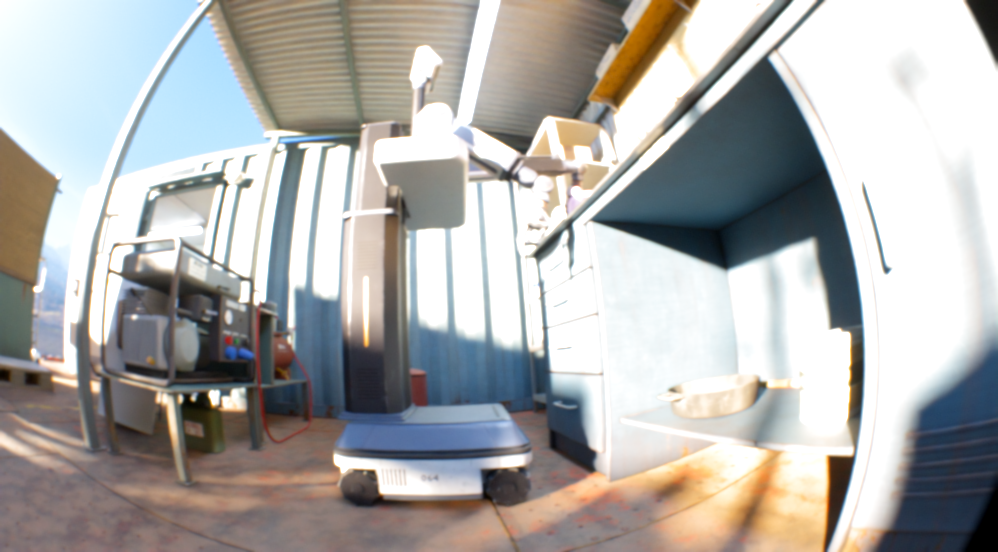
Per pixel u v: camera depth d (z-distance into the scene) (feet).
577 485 3.025
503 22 5.714
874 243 0.657
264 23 4.953
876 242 0.644
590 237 3.570
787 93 1.264
